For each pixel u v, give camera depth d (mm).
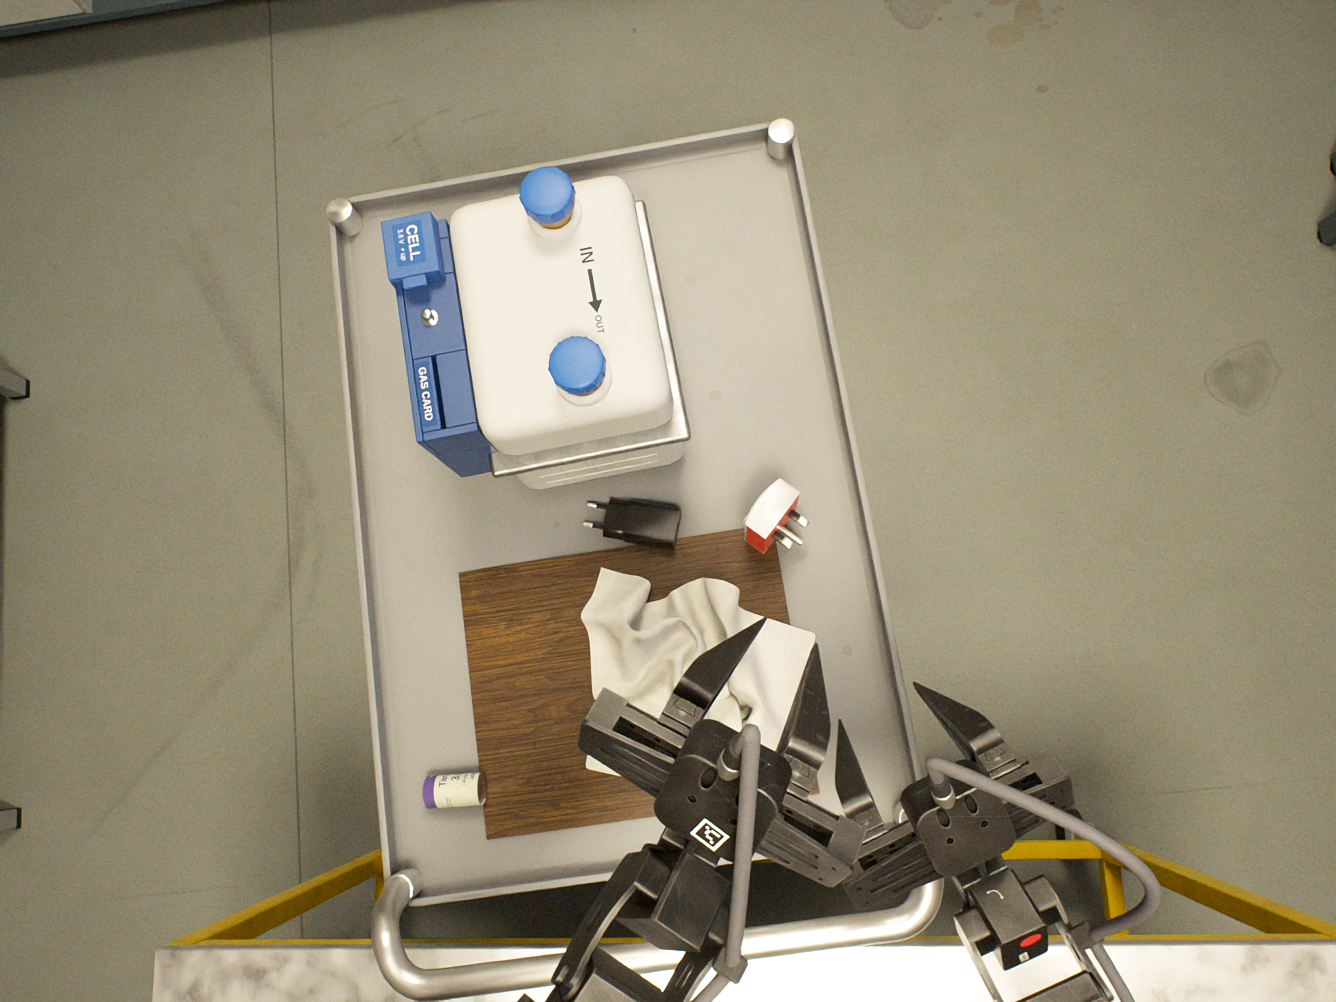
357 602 1725
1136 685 1584
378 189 1880
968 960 830
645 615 864
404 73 1925
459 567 891
